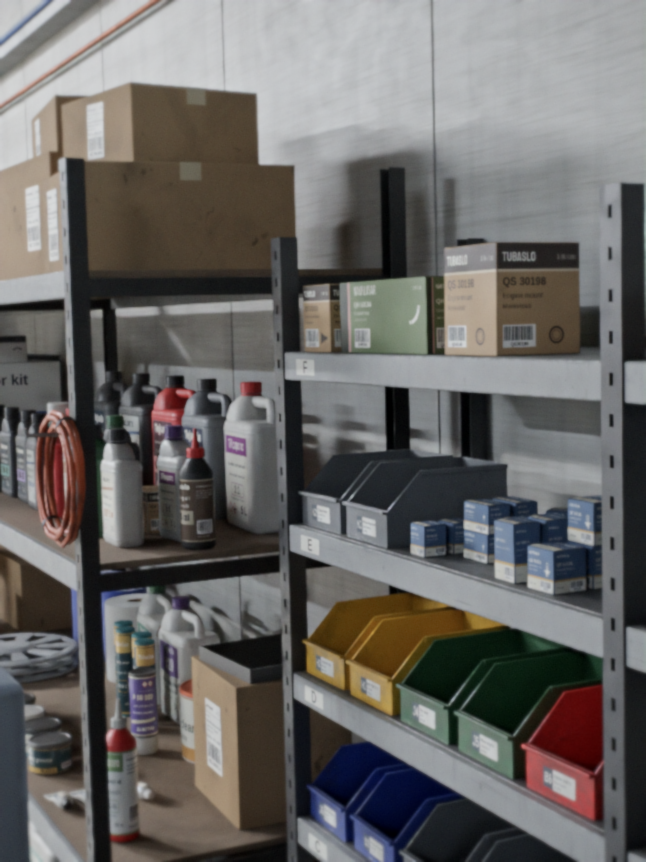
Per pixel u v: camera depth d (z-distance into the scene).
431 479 2.241
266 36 3.535
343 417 3.262
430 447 2.897
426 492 2.239
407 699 2.184
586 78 2.340
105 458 2.757
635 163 2.237
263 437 2.826
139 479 2.712
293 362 2.446
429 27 2.798
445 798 2.290
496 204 2.614
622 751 1.643
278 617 3.691
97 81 4.887
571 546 1.842
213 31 3.862
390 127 2.971
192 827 2.808
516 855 2.104
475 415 2.671
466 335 1.973
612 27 2.269
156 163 2.687
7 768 0.371
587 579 1.854
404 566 2.116
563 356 1.828
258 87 3.601
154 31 4.309
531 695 2.097
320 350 2.415
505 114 2.568
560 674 2.118
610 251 1.630
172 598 3.608
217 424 3.047
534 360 1.767
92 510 2.483
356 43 3.090
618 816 1.658
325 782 2.563
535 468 2.548
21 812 0.373
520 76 2.517
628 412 1.610
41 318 5.813
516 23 2.518
